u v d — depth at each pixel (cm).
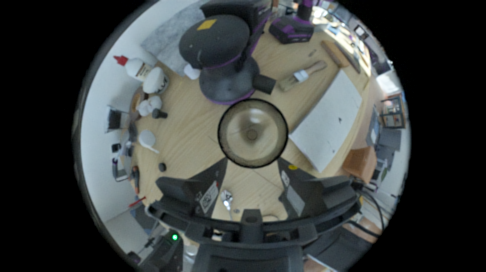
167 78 21.1
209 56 7.5
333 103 16.4
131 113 22.5
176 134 22.4
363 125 84.8
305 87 18.7
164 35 13.9
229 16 5.5
